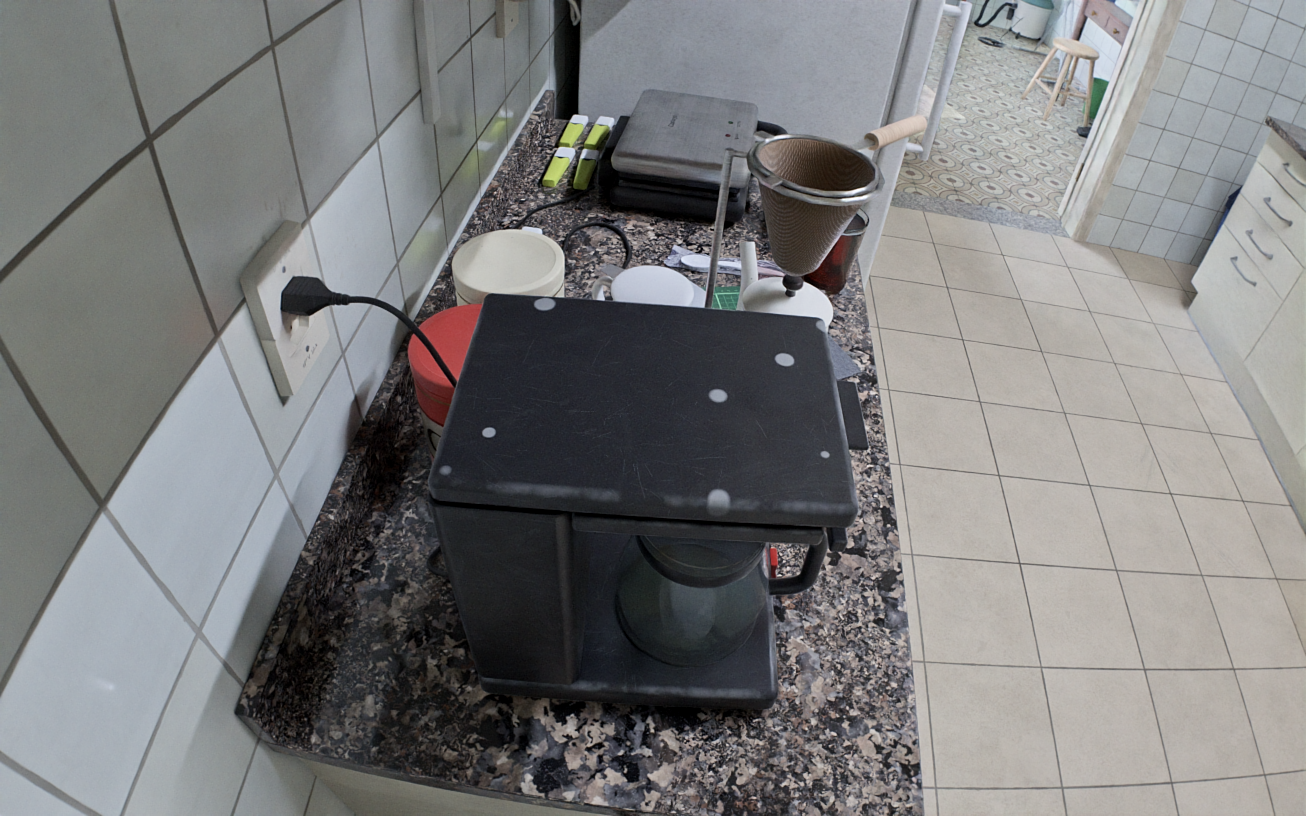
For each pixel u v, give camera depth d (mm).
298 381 576
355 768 573
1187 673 1637
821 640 686
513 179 1164
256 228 501
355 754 566
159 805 414
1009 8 5344
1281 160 2144
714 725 619
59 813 314
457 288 764
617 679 601
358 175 657
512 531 435
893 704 643
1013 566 1848
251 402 527
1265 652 1682
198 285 440
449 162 905
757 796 577
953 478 2046
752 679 611
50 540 322
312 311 539
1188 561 1890
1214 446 2238
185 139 399
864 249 1628
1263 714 1551
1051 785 1436
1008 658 1658
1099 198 2925
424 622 661
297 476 615
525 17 1132
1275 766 1448
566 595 488
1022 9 5163
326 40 546
